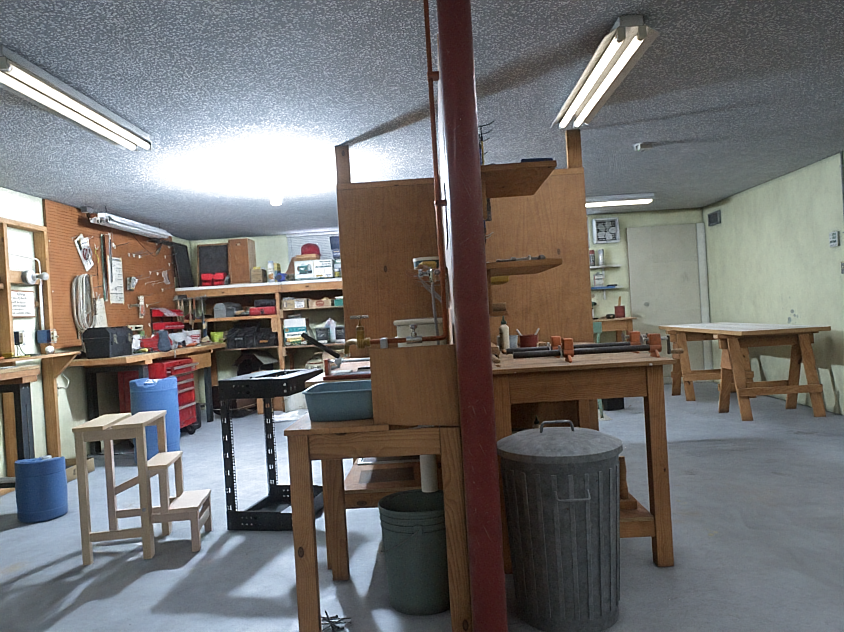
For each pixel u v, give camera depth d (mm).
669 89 3393
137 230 6085
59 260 5313
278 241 8182
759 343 5598
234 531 3320
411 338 2047
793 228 5987
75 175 4473
